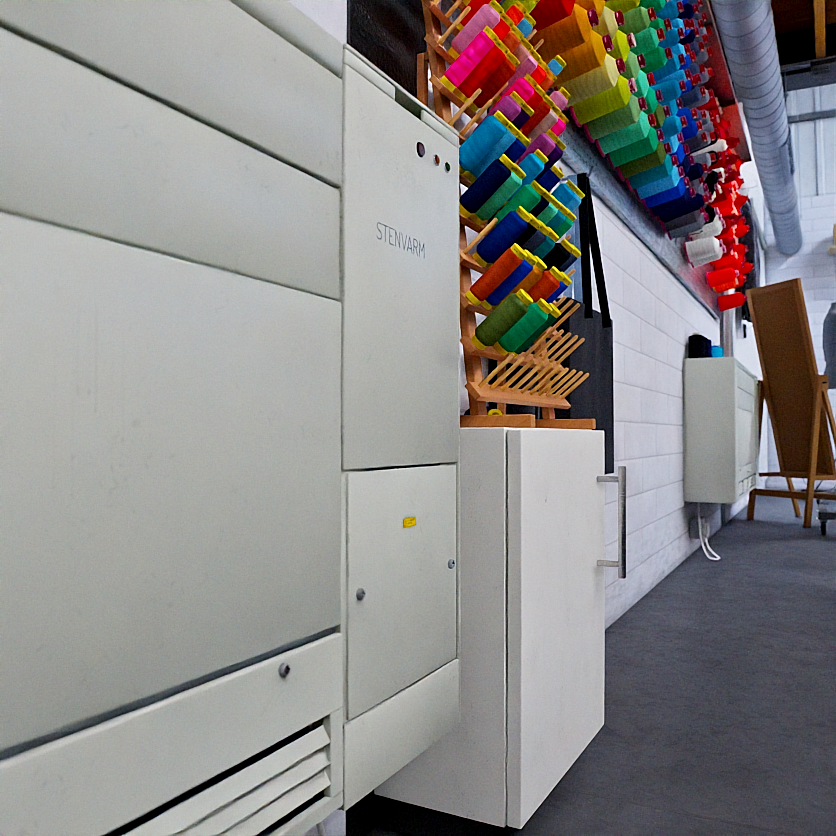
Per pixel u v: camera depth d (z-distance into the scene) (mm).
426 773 921
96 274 373
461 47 970
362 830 937
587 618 1103
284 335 503
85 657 364
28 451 339
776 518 4559
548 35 1345
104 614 374
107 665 375
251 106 475
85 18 366
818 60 3767
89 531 368
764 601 2284
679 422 2972
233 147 464
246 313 470
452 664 715
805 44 4025
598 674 1154
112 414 381
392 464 621
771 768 1127
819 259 6923
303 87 523
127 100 392
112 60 381
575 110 1634
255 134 479
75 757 355
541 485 931
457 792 900
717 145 3028
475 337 917
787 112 7103
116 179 386
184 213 428
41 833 337
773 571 2786
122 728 380
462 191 1219
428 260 681
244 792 460
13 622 331
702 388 3012
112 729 374
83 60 367
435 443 689
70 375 359
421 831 936
